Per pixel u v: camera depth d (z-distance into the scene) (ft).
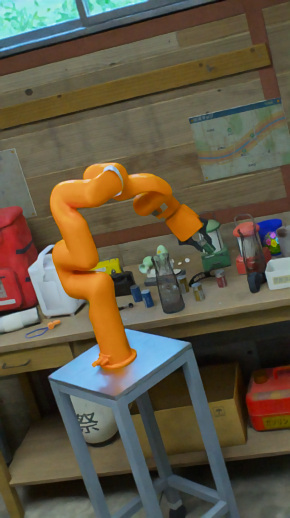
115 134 11.468
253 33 10.650
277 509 10.640
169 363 9.147
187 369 9.368
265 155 11.186
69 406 9.577
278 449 10.755
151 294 10.948
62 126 11.559
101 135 11.508
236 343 12.301
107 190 8.739
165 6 10.736
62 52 11.172
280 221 11.019
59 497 12.124
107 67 11.166
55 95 11.332
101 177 8.711
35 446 12.397
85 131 11.527
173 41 10.876
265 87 10.869
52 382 9.471
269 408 10.971
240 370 11.734
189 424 11.052
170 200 9.929
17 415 13.449
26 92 11.467
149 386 8.977
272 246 10.914
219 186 11.474
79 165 11.723
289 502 10.700
